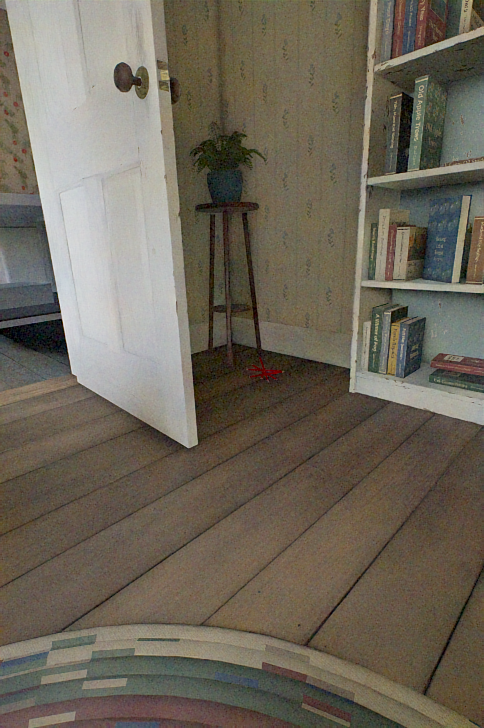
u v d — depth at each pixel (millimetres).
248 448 1147
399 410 1358
